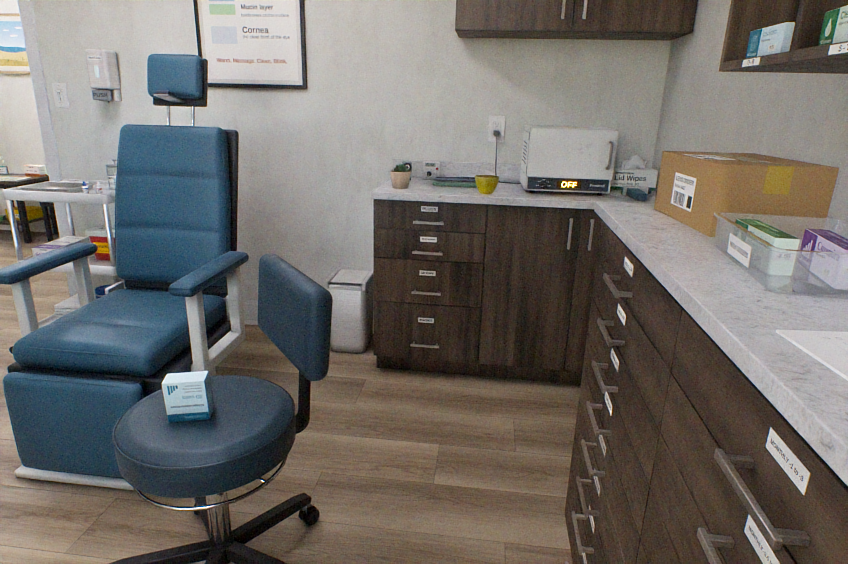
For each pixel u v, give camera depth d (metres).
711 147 1.943
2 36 4.576
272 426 1.268
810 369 0.506
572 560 1.573
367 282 2.721
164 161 2.082
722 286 0.735
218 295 2.163
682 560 0.725
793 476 0.486
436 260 2.389
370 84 2.686
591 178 2.281
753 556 0.547
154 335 1.750
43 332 1.748
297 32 2.643
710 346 0.679
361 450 2.040
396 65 2.645
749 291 0.717
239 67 2.726
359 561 1.551
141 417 1.279
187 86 2.078
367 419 2.238
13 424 1.709
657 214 1.211
